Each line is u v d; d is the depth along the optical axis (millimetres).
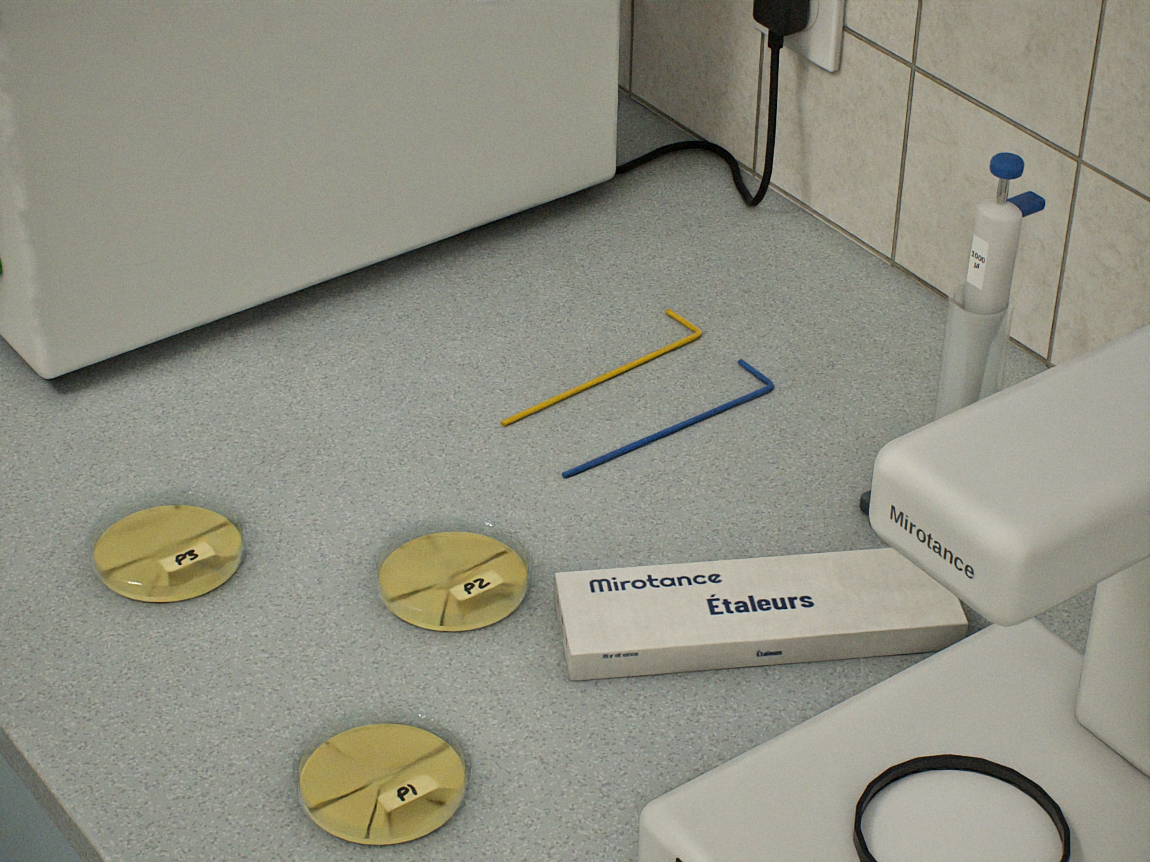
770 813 1141
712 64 1752
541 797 1232
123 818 1216
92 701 1286
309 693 1294
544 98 1637
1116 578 1127
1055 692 1213
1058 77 1463
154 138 1460
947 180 1581
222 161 1500
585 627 1310
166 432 1485
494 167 1640
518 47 1600
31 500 1428
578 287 1626
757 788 1155
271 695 1292
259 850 1199
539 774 1246
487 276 1636
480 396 1521
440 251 1661
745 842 1125
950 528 976
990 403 1027
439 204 1626
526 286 1627
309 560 1385
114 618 1342
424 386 1529
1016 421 1016
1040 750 1179
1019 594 966
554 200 1720
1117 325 1495
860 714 1198
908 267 1645
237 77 1475
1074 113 1462
